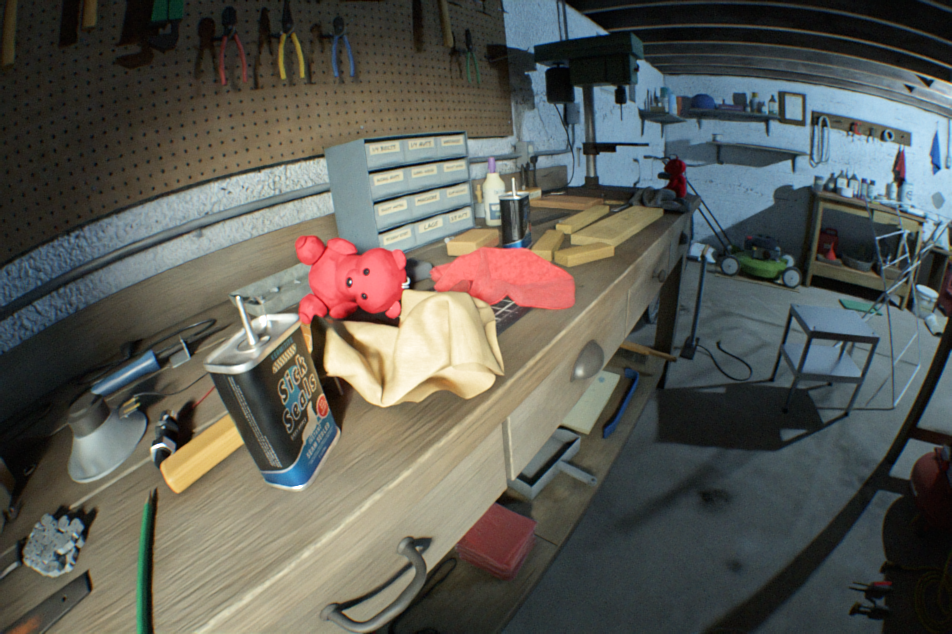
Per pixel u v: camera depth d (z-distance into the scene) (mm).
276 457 218
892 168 1975
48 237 319
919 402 808
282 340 221
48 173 292
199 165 532
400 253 456
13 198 242
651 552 958
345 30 626
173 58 417
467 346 285
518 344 404
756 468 1155
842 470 1007
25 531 123
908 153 1797
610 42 1054
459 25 947
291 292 556
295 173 734
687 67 2817
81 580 116
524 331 429
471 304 318
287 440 220
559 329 426
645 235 786
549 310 474
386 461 261
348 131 778
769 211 2989
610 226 795
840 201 2142
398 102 866
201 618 131
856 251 2516
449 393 334
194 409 321
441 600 729
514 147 1359
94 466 215
